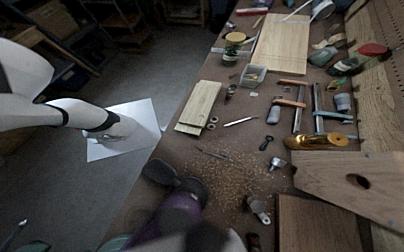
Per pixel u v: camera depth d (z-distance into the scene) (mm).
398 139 273
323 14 579
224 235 86
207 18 2154
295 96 420
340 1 578
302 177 285
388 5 407
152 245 88
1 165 1264
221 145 360
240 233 272
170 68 1753
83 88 1677
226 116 401
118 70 1796
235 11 687
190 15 1945
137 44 1948
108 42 2125
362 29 472
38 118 223
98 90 1645
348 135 331
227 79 471
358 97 390
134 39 1696
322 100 407
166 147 367
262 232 270
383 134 300
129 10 2151
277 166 306
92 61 1792
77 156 1260
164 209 194
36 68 207
